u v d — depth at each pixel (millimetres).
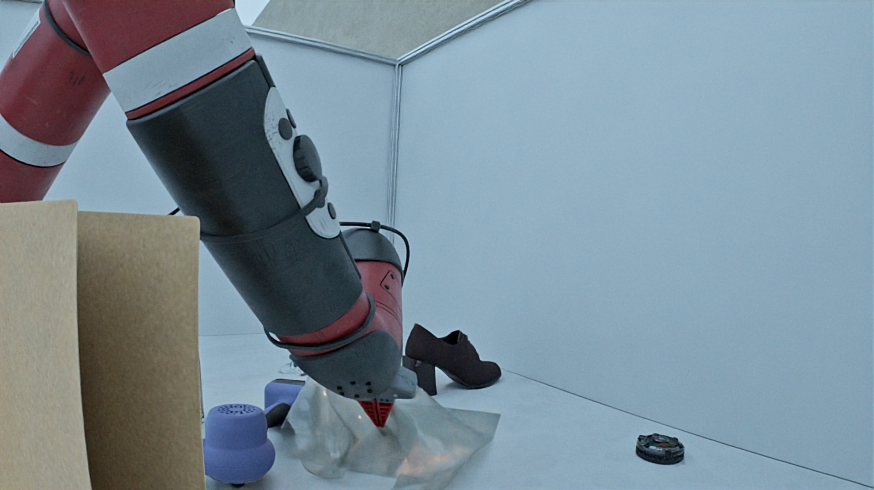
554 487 554
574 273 935
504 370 1087
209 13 231
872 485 480
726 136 681
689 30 726
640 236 812
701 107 715
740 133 662
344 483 546
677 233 753
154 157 254
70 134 407
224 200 268
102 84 390
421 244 1406
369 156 1504
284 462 586
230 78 245
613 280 858
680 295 745
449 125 1302
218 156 255
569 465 614
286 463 584
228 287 1282
